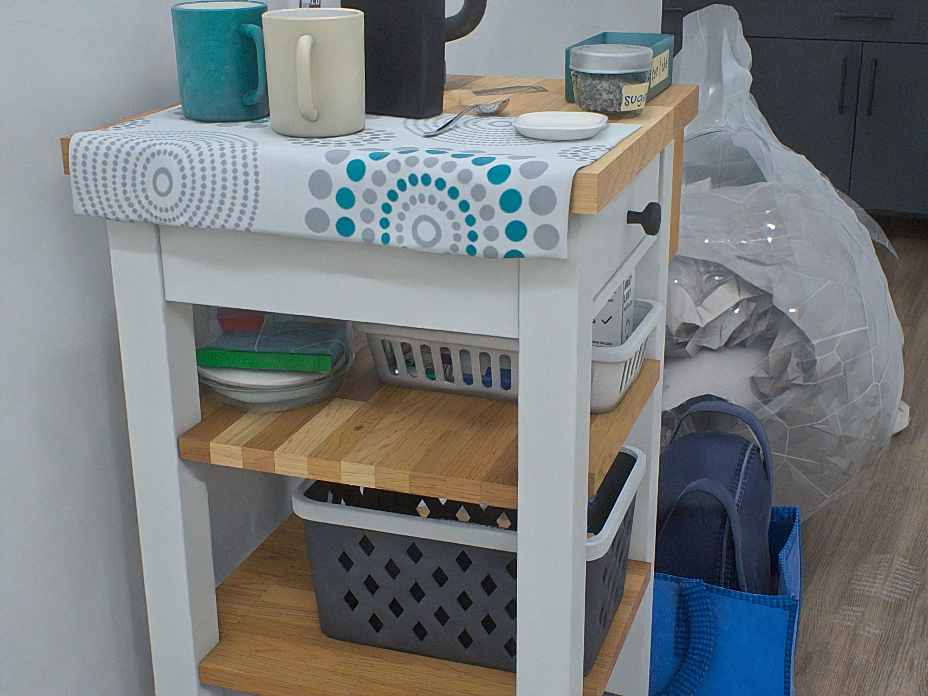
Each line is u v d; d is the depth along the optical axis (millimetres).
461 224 964
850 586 2130
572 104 1201
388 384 1276
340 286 1056
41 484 1181
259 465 1141
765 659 1528
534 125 1073
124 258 1112
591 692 1192
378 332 1240
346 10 1078
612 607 1290
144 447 1172
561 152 989
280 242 1061
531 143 1025
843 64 3823
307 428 1178
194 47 1098
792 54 3917
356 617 1258
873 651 1952
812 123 3956
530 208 940
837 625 2020
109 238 1111
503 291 1010
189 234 1088
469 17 1251
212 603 1257
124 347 1143
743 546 1563
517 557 1080
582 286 994
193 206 1029
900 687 1866
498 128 1086
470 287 1018
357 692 1195
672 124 1185
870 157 3915
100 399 1240
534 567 1077
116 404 1262
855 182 3957
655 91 1229
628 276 1244
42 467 1179
